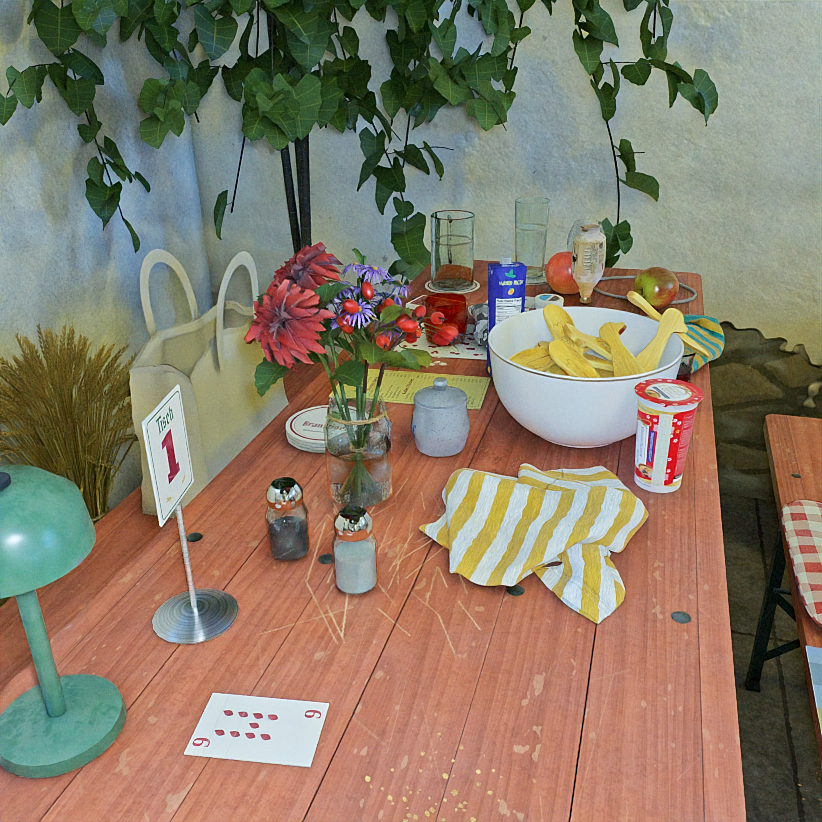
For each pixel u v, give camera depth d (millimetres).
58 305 1908
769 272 2065
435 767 569
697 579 753
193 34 1524
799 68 1862
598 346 1013
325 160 2280
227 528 843
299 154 2050
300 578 765
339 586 743
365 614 717
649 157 2034
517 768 567
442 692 632
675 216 2074
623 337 1073
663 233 2100
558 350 981
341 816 535
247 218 2422
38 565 499
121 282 2127
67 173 1890
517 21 1992
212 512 871
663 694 626
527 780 558
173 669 660
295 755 579
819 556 1221
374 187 2272
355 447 868
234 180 2381
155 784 560
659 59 1711
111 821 535
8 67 1691
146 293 1354
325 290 760
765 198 1995
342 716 612
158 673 656
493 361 976
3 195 1714
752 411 2223
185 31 2239
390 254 2341
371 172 2044
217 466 1374
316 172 2303
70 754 569
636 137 2023
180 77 1572
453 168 2189
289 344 739
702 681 638
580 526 767
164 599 741
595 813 534
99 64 1959
